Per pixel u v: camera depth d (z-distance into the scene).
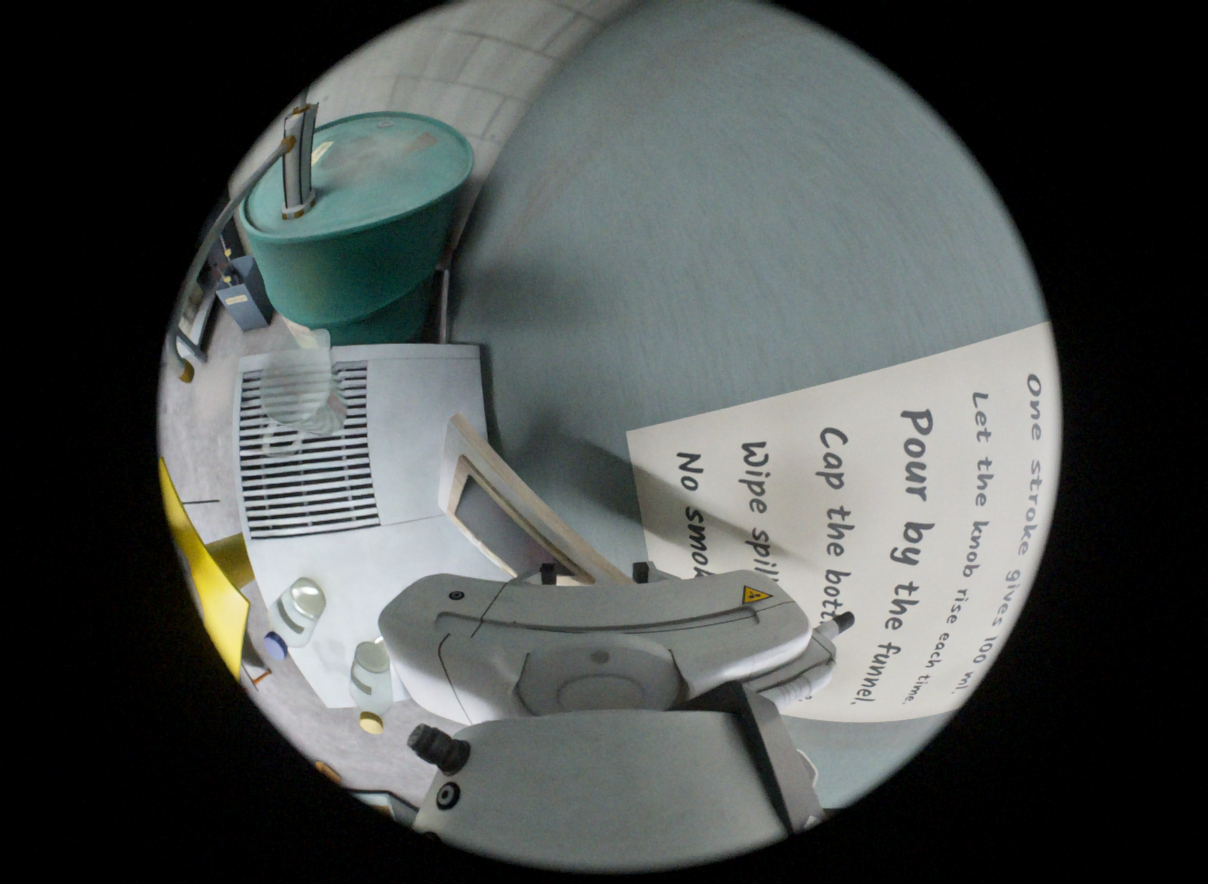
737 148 0.117
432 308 1.079
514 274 0.416
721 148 0.126
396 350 0.361
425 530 0.349
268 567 0.126
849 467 0.108
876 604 0.082
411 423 0.368
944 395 0.061
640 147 0.183
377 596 0.259
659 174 0.175
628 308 0.225
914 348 0.073
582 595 0.115
